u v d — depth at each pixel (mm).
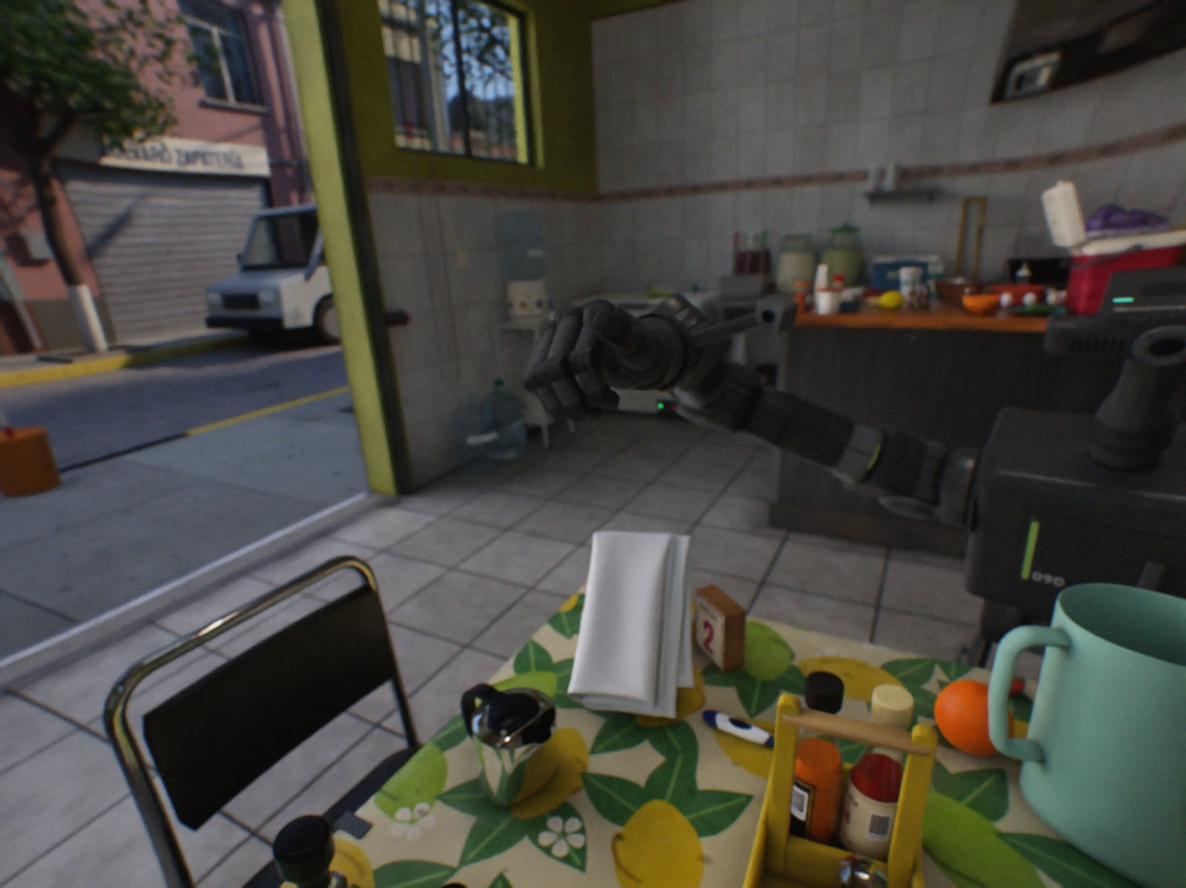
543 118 4234
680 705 731
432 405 3602
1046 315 2125
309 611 2366
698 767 645
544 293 3888
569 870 544
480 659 2033
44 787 1641
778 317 491
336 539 2950
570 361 399
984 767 619
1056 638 509
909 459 868
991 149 3719
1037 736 556
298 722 872
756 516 2939
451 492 3436
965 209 3860
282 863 453
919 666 771
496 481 3560
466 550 2765
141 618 2370
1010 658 520
